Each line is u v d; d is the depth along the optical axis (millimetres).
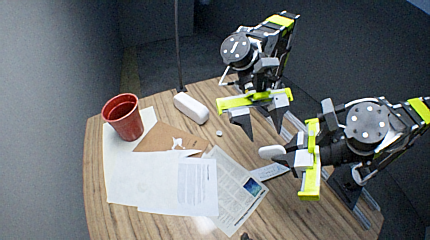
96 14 1089
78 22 653
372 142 114
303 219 391
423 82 729
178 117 667
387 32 990
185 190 434
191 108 610
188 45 3711
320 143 206
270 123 697
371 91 1508
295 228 368
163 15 3506
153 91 2089
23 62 163
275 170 505
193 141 579
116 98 493
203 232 347
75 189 387
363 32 1306
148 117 640
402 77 1009
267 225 378
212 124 663
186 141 574
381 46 1152
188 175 472
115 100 493
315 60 2217
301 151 234
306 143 254
